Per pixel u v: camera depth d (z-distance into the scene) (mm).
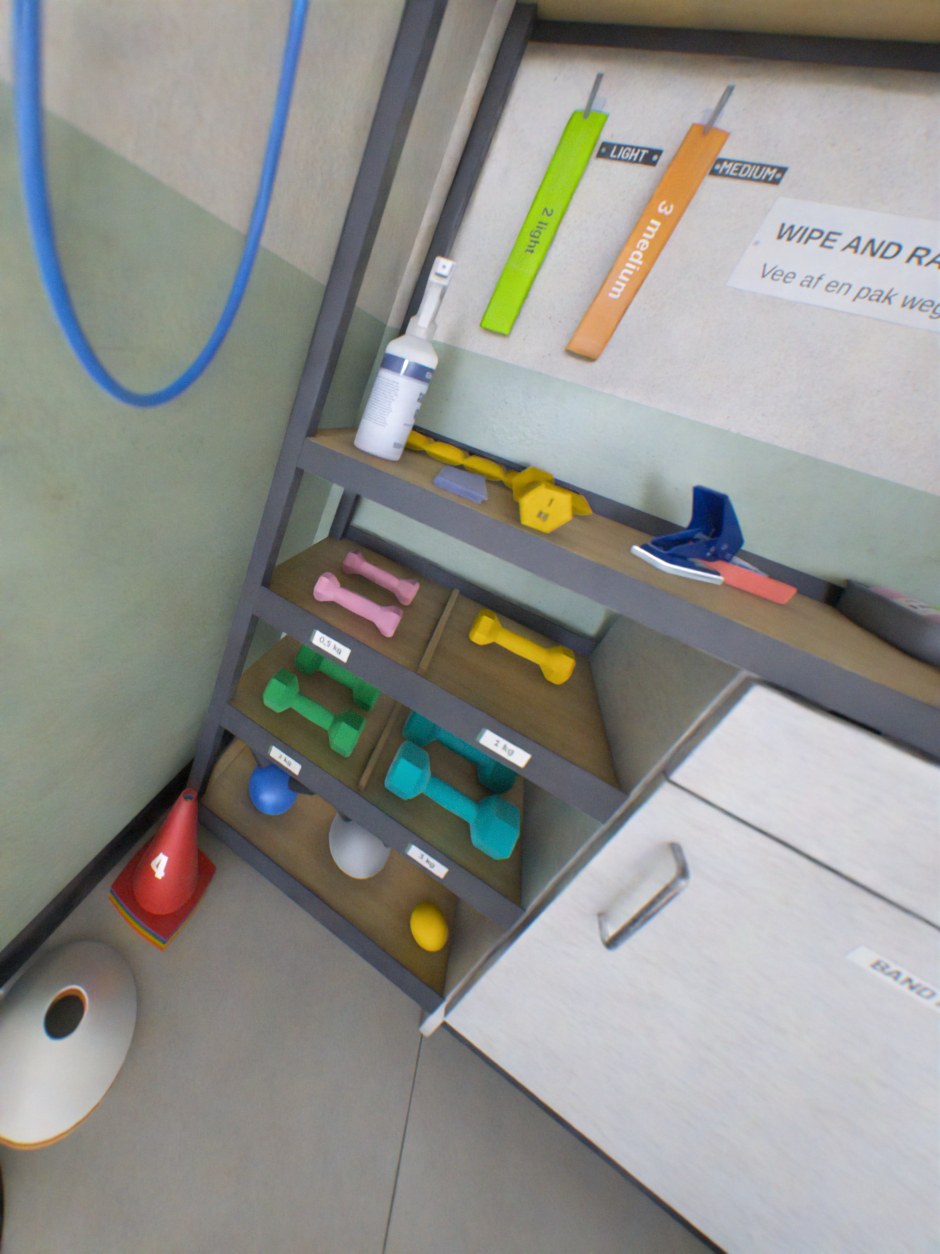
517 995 593
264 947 761
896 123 526
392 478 518
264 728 714
